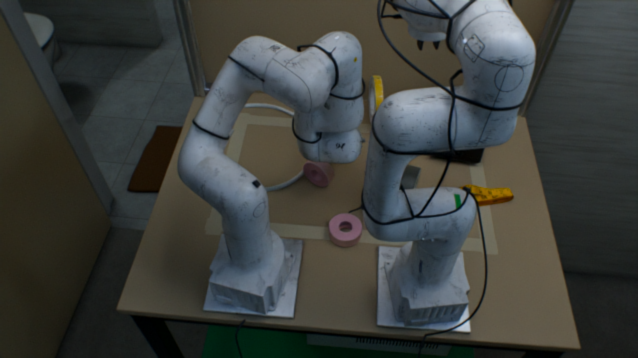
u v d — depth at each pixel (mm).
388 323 927
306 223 1080
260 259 889
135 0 2711
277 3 1138
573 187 1628
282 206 1108
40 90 1577
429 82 1270
